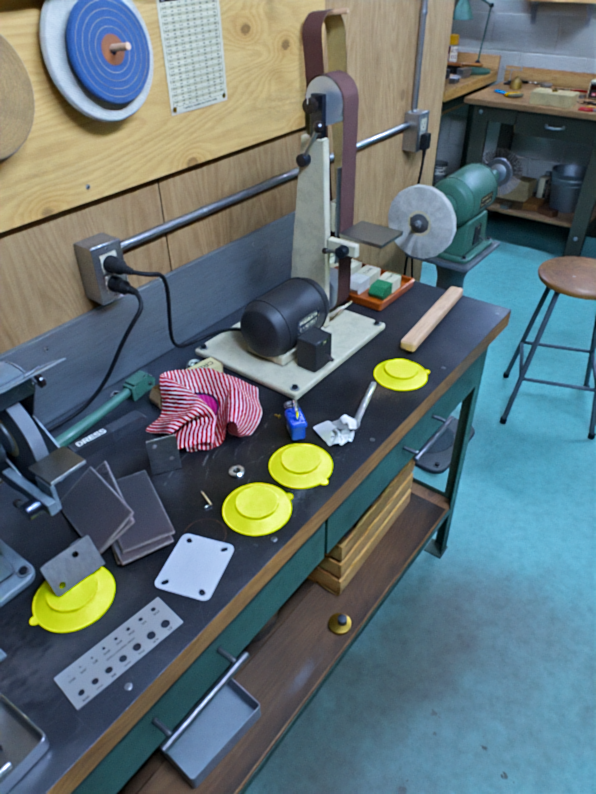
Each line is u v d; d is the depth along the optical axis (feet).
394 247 6.841
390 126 5.843
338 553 4.969
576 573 6.372
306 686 4.697
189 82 3.679
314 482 3.336
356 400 3.938
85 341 3.791
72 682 2.468
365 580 5.457
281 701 4.609
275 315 3.952
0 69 2.674
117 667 2.515
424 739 5.083
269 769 4.914
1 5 2.720
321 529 3.501
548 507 7.100
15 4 2.764
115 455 3.546
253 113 4.213
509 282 11.627
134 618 2.694
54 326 3.624
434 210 5.378
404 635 5.831
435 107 6.425
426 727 5.159
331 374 4.172
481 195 5.894
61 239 3.453
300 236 4.259
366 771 4.895
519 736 5.095
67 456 2.657
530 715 5.230
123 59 3.089
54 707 2.396
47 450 2.955
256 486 3.253
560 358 9.555
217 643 2.961
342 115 3.736
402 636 5.823
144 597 2.786
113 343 3.979
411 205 5.491
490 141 13.779
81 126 3.230
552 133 11.272
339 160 4.893
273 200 4.835
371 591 5.366
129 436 3.679
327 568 5.181
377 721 5.202
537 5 11.960
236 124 4.122
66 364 3.738
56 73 2.915
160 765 4.277
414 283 5.234
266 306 3.976
